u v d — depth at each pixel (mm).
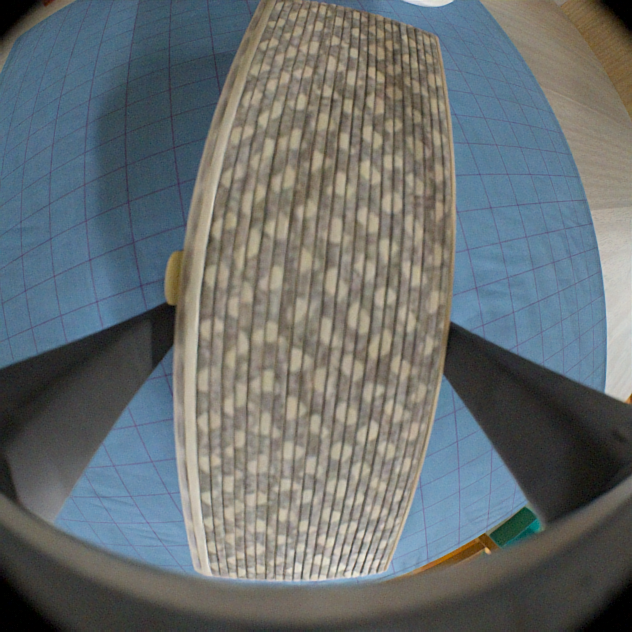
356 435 82
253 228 75
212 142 73
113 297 104
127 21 91
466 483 136
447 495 134
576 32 176
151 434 108
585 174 153
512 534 1027
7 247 89
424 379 85
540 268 139
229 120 73
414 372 84
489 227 131
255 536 78
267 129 75
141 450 107
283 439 79
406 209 82
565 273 144
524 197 136
